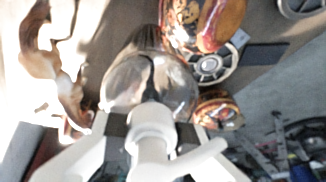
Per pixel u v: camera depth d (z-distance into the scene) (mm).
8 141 661
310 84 1884
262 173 3278
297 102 2157
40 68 239
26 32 222
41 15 245
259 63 403
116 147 70
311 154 2538
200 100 433
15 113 513
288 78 1782
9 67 377
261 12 313
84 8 289
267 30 343
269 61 399
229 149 3013
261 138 3009
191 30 206
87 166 61
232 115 424
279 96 2029
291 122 2588
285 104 2177
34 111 511
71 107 302
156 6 293
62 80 273
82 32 323
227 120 434
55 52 273
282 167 1938
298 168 4119
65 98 290
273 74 1719
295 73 1727
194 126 86
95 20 306
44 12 251
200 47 227
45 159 1397
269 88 1895
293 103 2170
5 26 305
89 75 410
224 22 209
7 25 304
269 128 2707
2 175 751
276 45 365
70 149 55
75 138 398
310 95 2052
